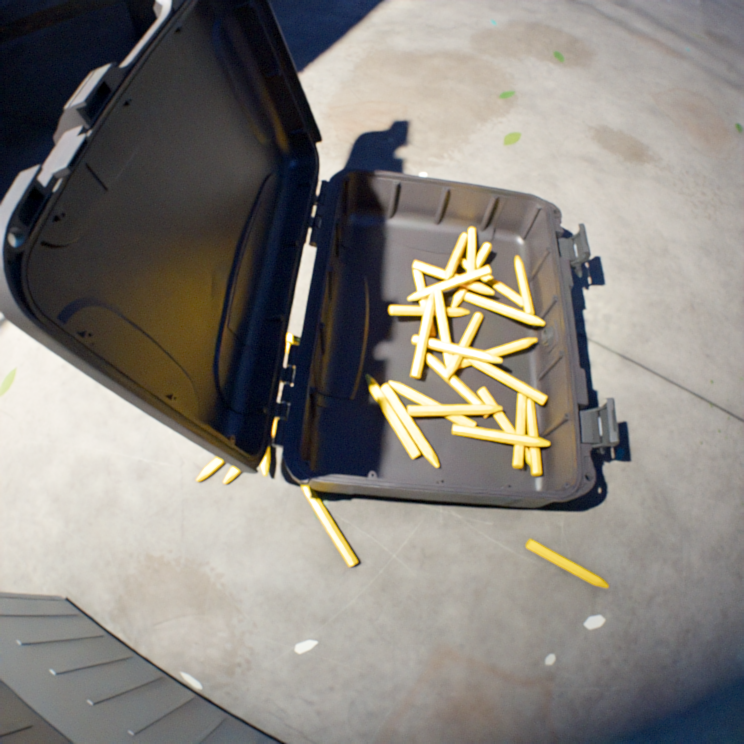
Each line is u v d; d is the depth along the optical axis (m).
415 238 0.730
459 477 0.581
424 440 0.584
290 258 0.570
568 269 0.622
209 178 0.454
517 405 0.615
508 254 0.735
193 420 0.361
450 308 0.665
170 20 0.304
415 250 0.723
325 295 0.592
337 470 0.577
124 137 0.322
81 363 0.243
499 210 0.703
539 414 0.620
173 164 0.394
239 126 0.508
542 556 0.545
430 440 0.601
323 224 0.621
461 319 0.677
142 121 0.340
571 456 0.519
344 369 0.629
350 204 0.720
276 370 0.513
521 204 0.687
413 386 0.629
